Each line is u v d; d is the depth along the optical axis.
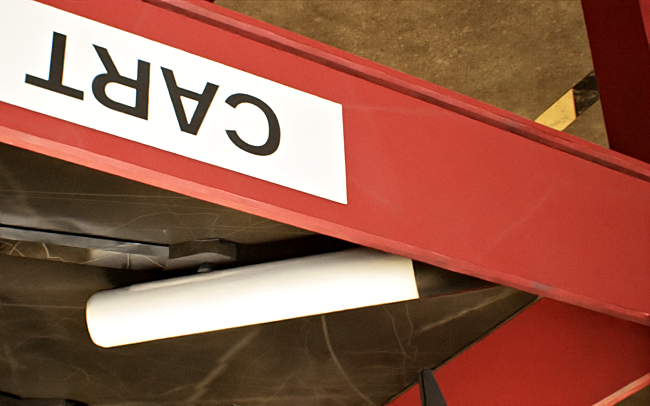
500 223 0.275
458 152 0.279
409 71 1.607
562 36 1.560
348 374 0.400
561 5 1.512
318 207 0.249
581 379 0.337
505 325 0.373
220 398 0.412
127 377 0.396
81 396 0.407
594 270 0.285
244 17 0.263
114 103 0.233
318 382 0.405
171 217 0.319
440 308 0.366
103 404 0.413
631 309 0.285
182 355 0.384
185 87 0.245
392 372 0.401
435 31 1.544
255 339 0.377
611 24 0.370
